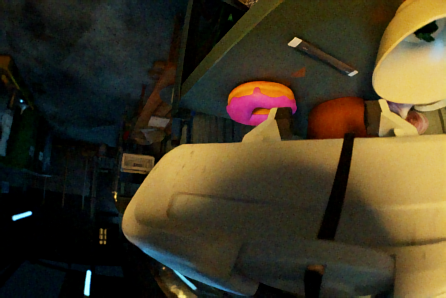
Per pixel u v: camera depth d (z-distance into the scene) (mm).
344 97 300
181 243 68
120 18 1064
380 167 71
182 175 114
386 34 117
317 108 330
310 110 360
